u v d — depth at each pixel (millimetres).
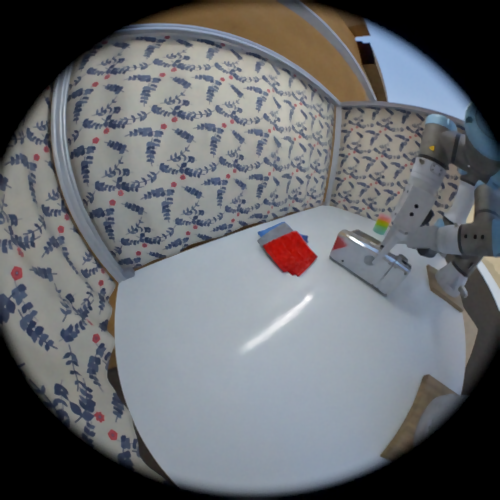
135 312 214
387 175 482
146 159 229
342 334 181
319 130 507
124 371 106
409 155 328
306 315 224
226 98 241
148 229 317
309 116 417
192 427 60
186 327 204
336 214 704
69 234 136
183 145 268
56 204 93
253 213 557
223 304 252
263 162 434
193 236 442
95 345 100
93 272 198
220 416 83
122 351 136
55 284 76
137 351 146
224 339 191
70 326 69
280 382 129
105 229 237
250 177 454
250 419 81
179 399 96
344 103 398
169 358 151
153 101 151
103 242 231
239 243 447
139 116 155
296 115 396
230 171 395
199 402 98
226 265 354
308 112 400
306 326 205
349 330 184
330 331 190
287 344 181
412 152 304
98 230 228
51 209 82
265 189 504
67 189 110
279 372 143
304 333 194
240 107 283
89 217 183
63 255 109
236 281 305
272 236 400
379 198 578
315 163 625
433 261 295
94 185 171
